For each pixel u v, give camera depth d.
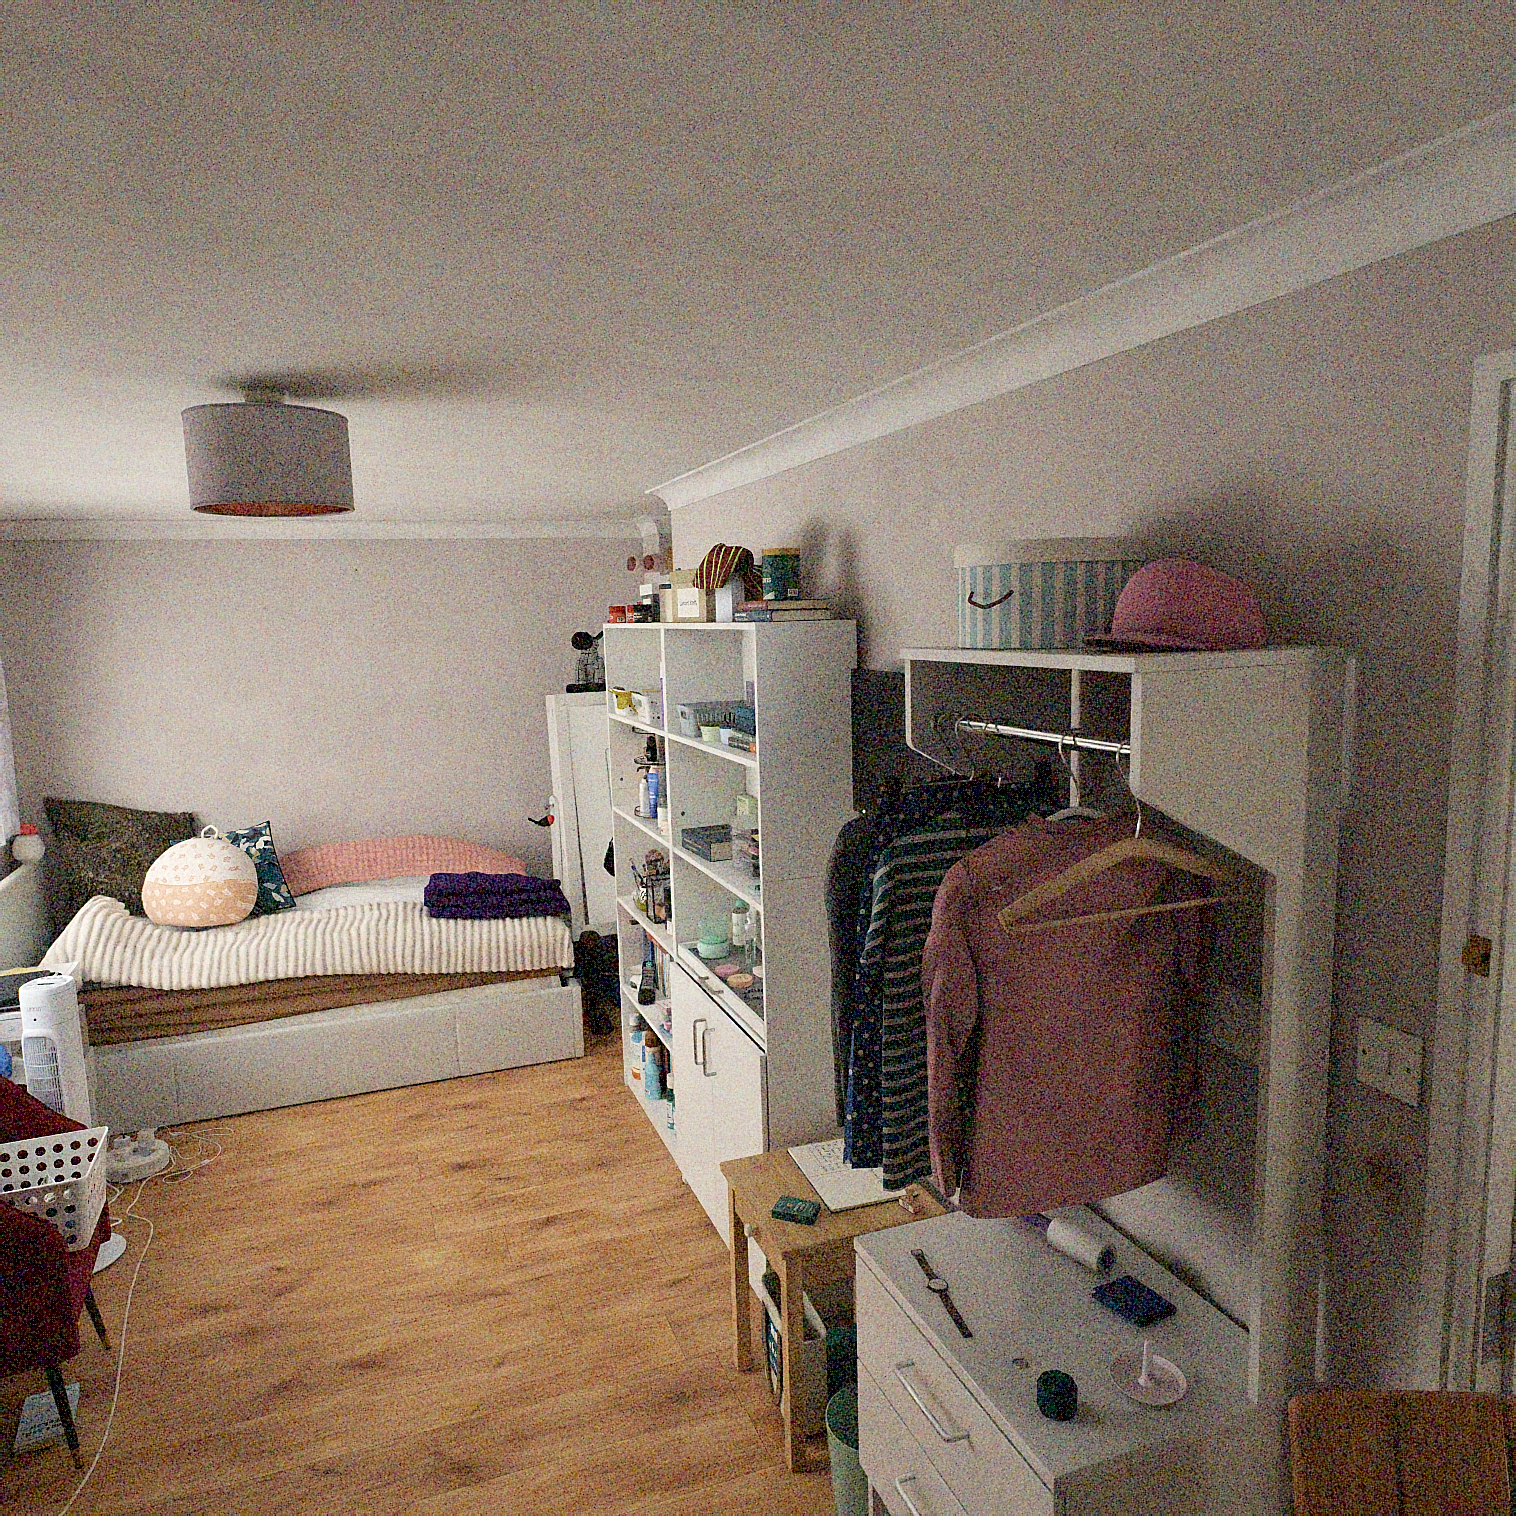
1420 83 1.000
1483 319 1.169
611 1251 3.135
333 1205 3.428
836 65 0.935
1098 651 1.404
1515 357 1.124
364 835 5.106
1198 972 1.543
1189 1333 1.581
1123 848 1.341
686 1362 2.660
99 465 3.057
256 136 1.038
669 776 3.314
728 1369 2.631
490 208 1.237
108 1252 3.155
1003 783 1.829
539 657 5.294
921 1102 1.646
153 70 0.910
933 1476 1.636
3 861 4.384
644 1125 3.904
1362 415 1.314
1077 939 1.474
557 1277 3.019
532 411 2.451
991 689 1.799
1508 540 1.146
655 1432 2.435
